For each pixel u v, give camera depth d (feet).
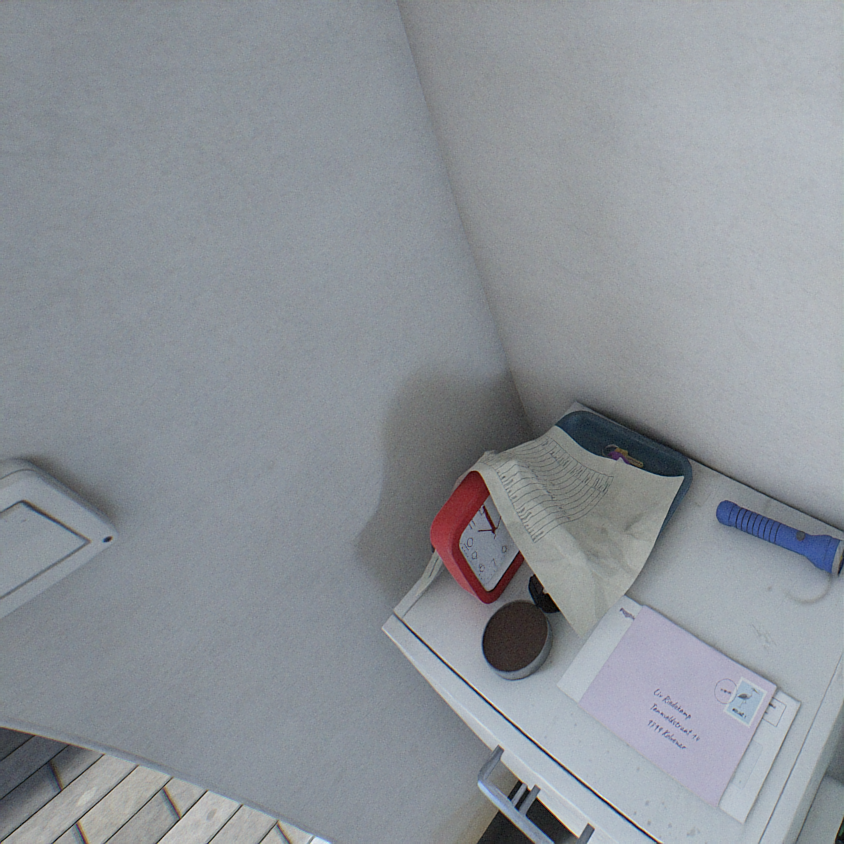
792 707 1.769
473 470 1.931
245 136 1.664
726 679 1.841
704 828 1.550
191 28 1.486
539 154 2.004
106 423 1.536
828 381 1.857
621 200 1.913
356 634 2.480
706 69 1.490
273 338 1.894
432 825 3.223
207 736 1.982
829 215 1.536
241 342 1.800
